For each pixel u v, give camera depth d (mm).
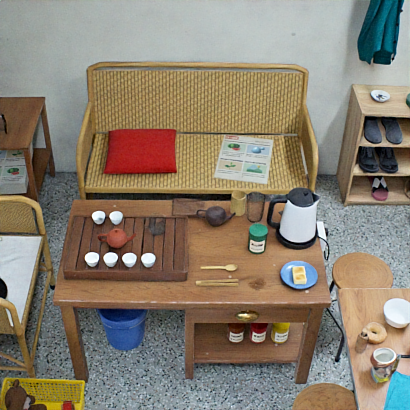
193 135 3748
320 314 2649
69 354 3075
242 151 3638
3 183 3585
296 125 3744
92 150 3627
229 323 2922
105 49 3552
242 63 3562
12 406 2610
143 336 3137
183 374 3012
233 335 2930
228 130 3753
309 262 2734
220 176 3471
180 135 3745
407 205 3936
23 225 3097
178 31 3489
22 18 3415
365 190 3960
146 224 2816
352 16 3434
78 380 2782
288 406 2892
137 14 3420
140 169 3424
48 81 3676
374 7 3224
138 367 3034
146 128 3739
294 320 2676
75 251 2685
